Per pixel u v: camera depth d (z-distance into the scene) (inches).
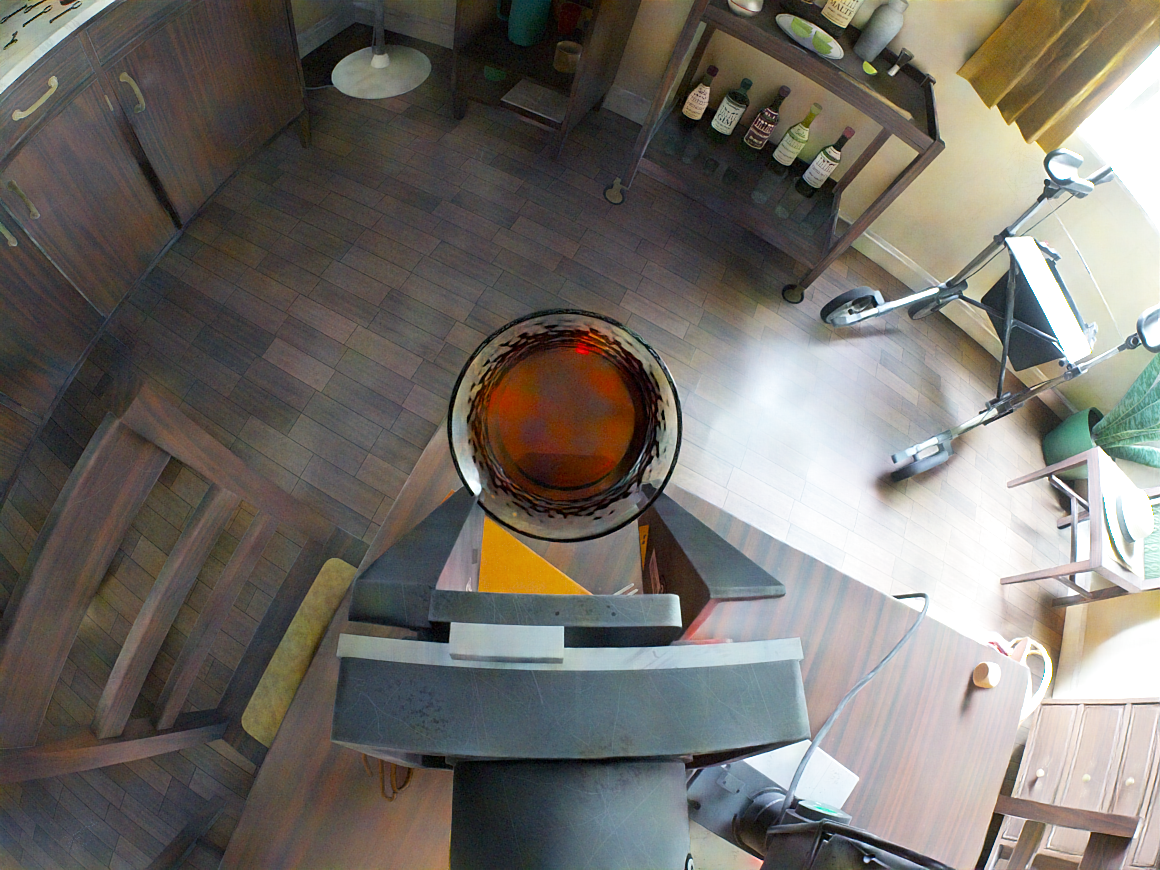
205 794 33.87
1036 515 66.20
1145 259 43.94
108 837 28.50
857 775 18.83
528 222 60.34
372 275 53.86
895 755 19.45
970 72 40.33
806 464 58.23
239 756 36.20
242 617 40.52
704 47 53.72
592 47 48.32
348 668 3.77
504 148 63.63
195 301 48.25
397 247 55.58
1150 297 47.21
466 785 3.81
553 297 57.69
